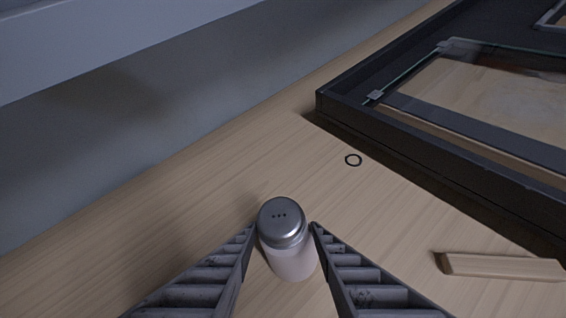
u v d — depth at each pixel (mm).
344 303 80
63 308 240
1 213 289
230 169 338
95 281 255
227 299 83
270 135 376
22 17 105
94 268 266
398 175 281
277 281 222
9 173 271
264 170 325
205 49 340
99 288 249
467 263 192
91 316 230
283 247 153
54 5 109
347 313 76
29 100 248
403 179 276
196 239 269
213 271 100
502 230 218
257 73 428
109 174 351
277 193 294
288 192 292
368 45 541
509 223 222
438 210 242
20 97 119
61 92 261
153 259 261
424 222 236
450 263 194
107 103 297
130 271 256
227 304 83
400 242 227
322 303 203
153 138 365
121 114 315
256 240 255
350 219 253
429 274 204
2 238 305
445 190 256
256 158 345
